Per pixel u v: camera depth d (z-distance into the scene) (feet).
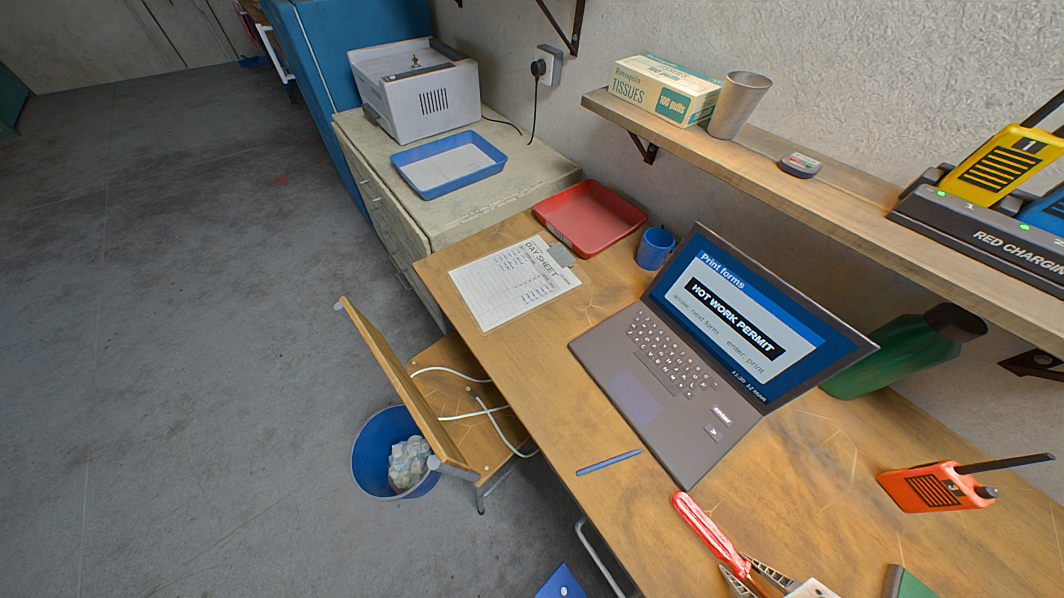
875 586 1.601
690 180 2.753
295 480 3.915
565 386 2.203
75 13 9.817
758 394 2.029
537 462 4.088
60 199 7.113
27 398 4.452
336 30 4.134
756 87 1.781
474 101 4.100
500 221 3.265
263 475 3.940
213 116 9.648
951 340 1.641
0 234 6.406
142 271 5.892
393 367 2.047
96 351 4.916
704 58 2.269
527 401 2.134
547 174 3.615
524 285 2.726
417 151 3.636
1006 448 1.923
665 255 2.715
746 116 1.928
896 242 1.491
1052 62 1.304
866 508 1.802
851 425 2.080
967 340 1.597
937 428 2.079
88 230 6.526
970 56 1.444
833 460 1.951
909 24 1.534
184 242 6.371
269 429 4.267
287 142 8.805
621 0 2.545
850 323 2.279
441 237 3.040
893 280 1.992
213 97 10.453
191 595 3.277
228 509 3.724
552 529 3.669
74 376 4.657
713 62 2.237
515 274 2.800
